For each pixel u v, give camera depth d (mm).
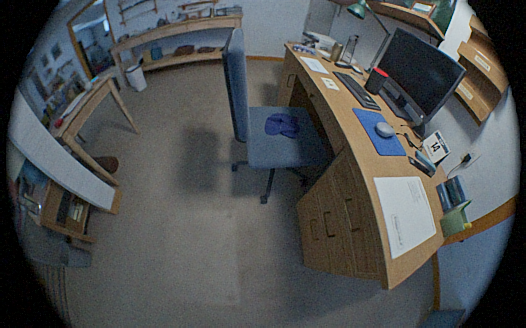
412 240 230
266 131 808
